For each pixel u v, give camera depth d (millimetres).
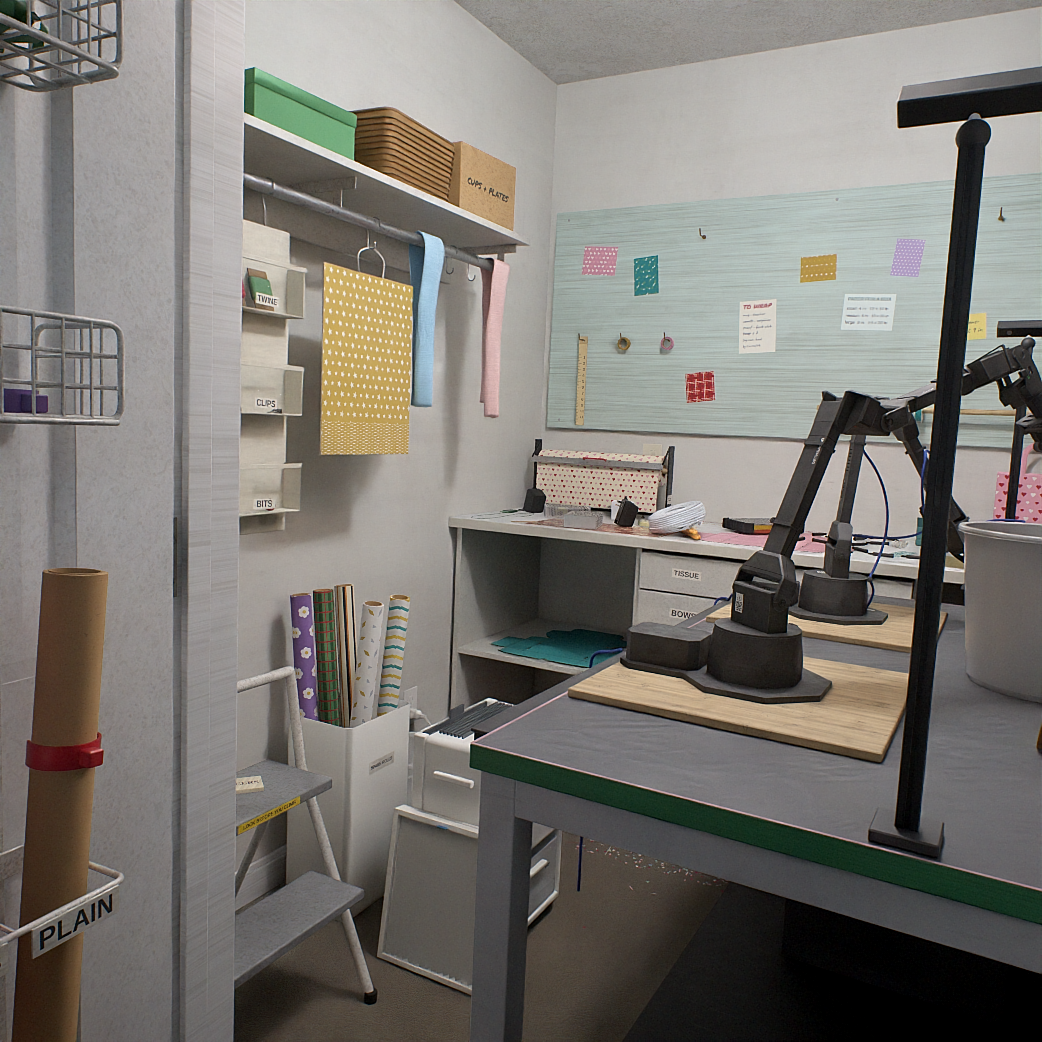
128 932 896
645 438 3131
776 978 1574
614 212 3106
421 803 1981
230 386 1006
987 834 841
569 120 3185
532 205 3117
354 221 1972
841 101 2742
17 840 777
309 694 2138
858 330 2747
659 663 1312
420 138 2082
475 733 1083
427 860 1931
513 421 3138
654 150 3041
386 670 2173
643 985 1913
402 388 2201
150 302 852
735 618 1299
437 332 2675
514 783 1005
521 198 3045
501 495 3111
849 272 2748
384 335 2120
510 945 1030
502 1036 1038
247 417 1763
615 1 2556
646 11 2608
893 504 2753
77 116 768
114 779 864
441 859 1921
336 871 1844
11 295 733
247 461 1774
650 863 2456
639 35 2769
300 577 2241
